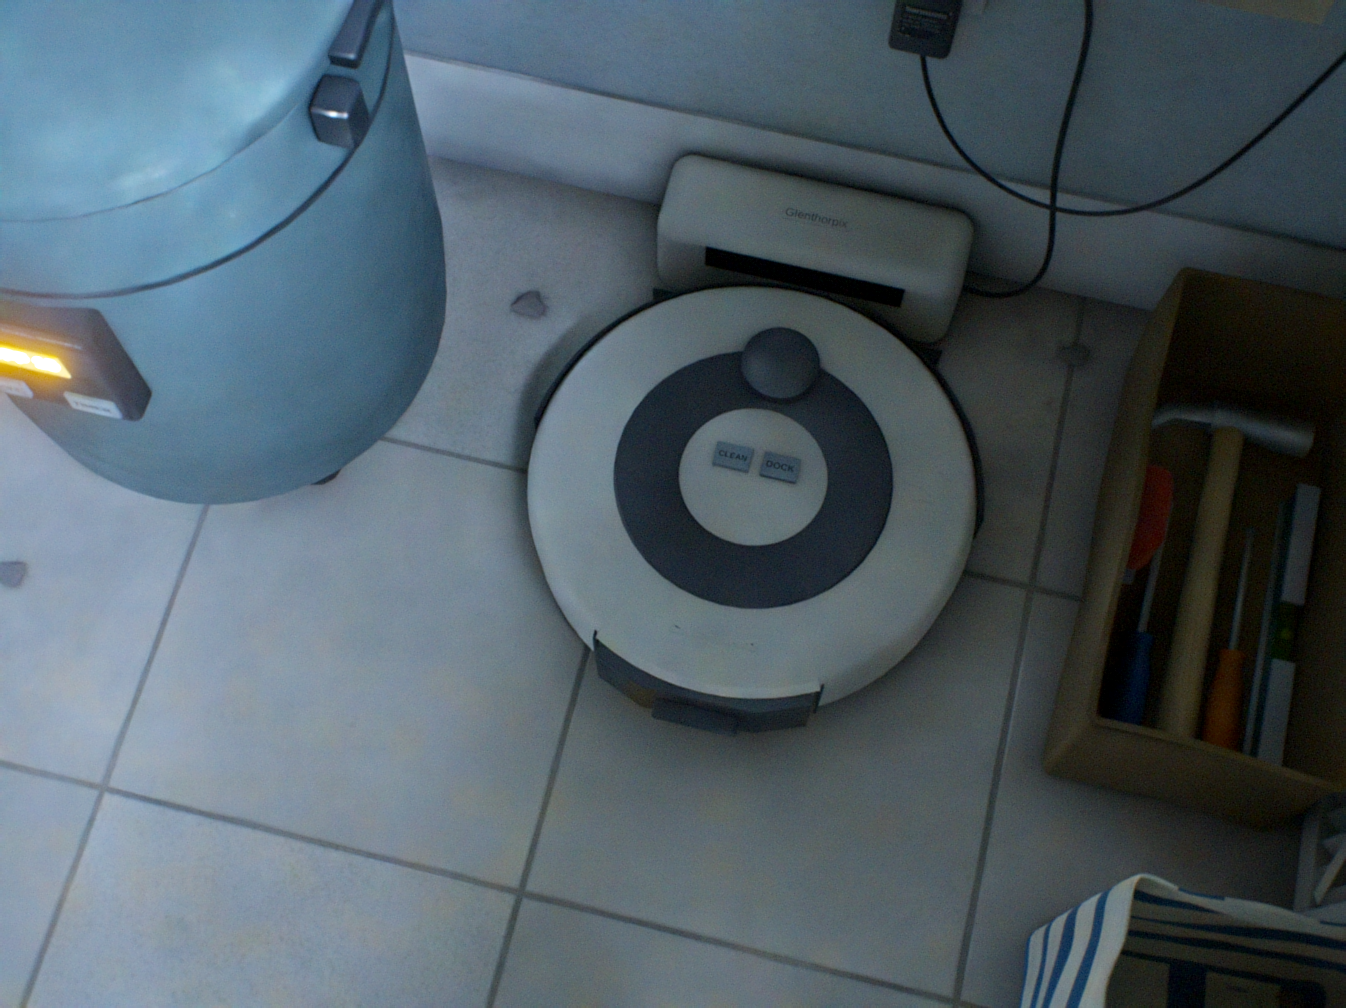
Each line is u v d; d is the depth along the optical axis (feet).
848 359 4.100
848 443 4.014
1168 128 3.850
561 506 3.971
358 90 2.910
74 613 4.165
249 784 4.019
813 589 3.886
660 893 3.934
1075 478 4.298
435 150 4.595
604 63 4.141
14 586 4.176
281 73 2.830
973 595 4.190
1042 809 4.005
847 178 4.266
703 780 4.027
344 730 4.065
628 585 3.897
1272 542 4.222
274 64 2.830
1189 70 3.656
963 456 4.026
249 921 3.908
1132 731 3.566
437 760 4.041
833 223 4.184
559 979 3.866
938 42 3.575
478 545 4.231
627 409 4.051
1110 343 4.431
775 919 3.914
